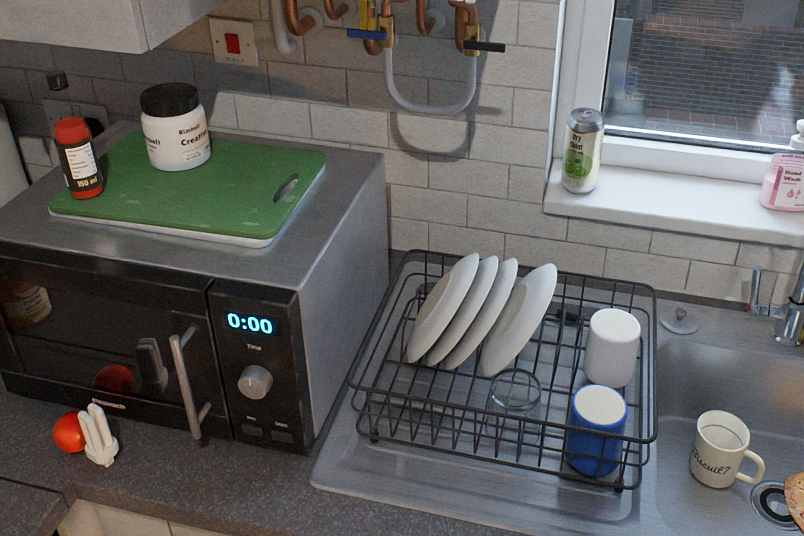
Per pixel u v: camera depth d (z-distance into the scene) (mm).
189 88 1118
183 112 1085
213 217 1019
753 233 1269
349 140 1380
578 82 1367
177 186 1086
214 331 956
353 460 1055
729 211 1307
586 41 1326
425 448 1047
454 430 1011
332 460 1048
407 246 1472
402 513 982
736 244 1306
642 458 1060
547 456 1066
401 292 1257
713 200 1337
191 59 1370
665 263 1358
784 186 1283
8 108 1529
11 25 1022
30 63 1459
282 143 1247
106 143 1237
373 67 1295
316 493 1005
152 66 1397
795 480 1222
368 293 1233
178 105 1077
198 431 999
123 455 1052
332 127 1375
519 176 1337
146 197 1059
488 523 969
